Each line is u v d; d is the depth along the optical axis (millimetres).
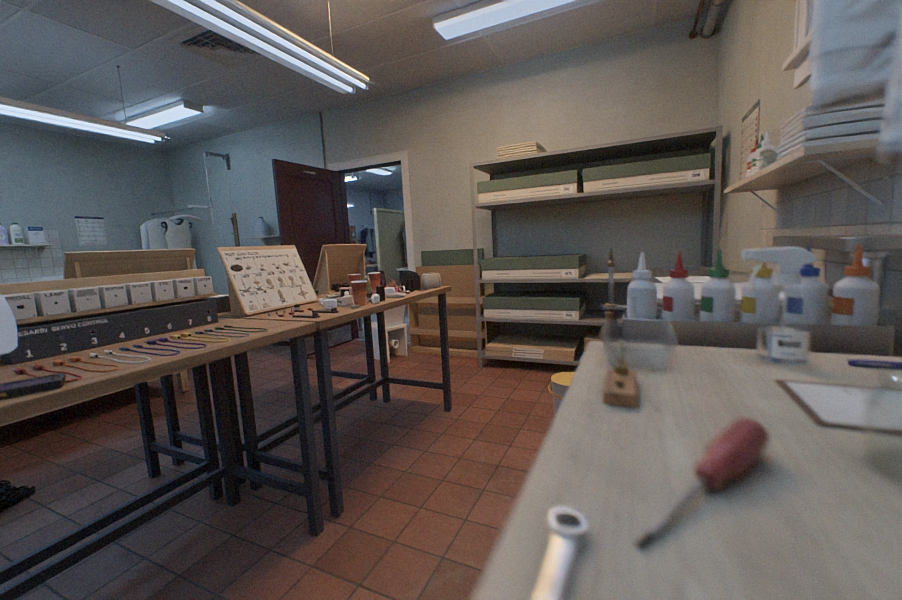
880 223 980
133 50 3054
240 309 1748
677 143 2888
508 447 2146
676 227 3247
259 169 5161
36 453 2361
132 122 4472
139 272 1557
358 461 2083
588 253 3566
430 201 4169
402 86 4010
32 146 4612
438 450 2151
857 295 711
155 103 4112
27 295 1097
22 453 2370
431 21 2880
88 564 1465
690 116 3105
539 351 3311
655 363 650
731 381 555
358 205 10020
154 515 1479
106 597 1316
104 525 1437
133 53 3106
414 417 2585
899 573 238
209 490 1818
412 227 4295
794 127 1035
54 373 966
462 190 4000
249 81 3711
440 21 2801
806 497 309
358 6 2658
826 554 254
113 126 3143
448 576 1328
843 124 946
